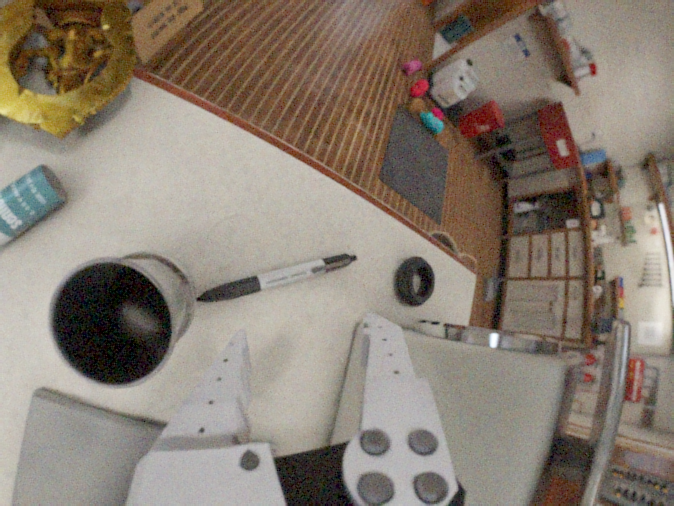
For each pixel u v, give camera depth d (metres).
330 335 0.204
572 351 1.675
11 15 0.051
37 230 0.089
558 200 2.269
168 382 0.131
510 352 0.117
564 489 0.321
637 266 1.414
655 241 1.312
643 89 0.976
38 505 0.060
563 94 1.400
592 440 0.085
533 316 1.746
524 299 1.866
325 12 1.179
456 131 1.854
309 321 0.194
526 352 0.121
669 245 1.159
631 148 1.442
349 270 0.219
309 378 0.190
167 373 0.131
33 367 0.081
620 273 1.536
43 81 0.082
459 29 1.920
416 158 1.524
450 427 0.124
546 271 1.768
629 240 1.498
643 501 0.238
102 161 0.113
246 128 0.170
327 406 0.198
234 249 0.164
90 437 0.090
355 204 0.226
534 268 1.870
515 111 1.786
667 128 1.078
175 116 0.140
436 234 1.116
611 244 1.666
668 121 1.031
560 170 1.864
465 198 1.875
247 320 0.166
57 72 0.080
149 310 0.129
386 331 0.100
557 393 0.089
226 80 0.859
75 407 0.089
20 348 0.078
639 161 1.497
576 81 1.121
